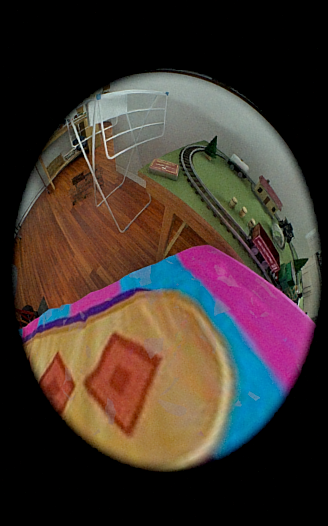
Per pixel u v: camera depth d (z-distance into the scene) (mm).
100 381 80
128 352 103
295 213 341
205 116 388
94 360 96
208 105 319
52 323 125
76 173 1146
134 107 497
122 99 303
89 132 1038
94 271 846
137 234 1017
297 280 331
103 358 99
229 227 261
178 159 327
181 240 1087
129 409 61
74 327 131
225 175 373
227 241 253
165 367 86
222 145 475
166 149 730
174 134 596
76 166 1200
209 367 80
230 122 330
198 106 354
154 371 87
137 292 169
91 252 883
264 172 392
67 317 144
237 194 346
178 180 283
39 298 613
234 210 302
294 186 260
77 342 111
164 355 98
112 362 96
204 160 372
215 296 145
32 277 625
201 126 456
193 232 1145
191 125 484
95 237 929
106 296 178
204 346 95
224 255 207
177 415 56
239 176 420
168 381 77
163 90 332
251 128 271
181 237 1097
